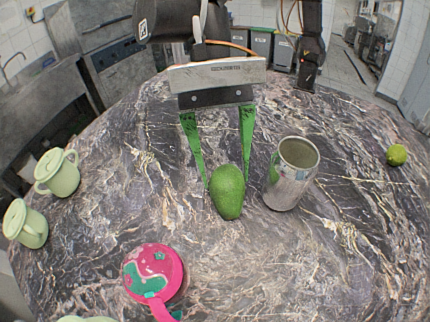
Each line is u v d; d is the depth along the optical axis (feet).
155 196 0.965
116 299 0.575
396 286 0.466
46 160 0.823
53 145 4.045
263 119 1.381
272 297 0.597
